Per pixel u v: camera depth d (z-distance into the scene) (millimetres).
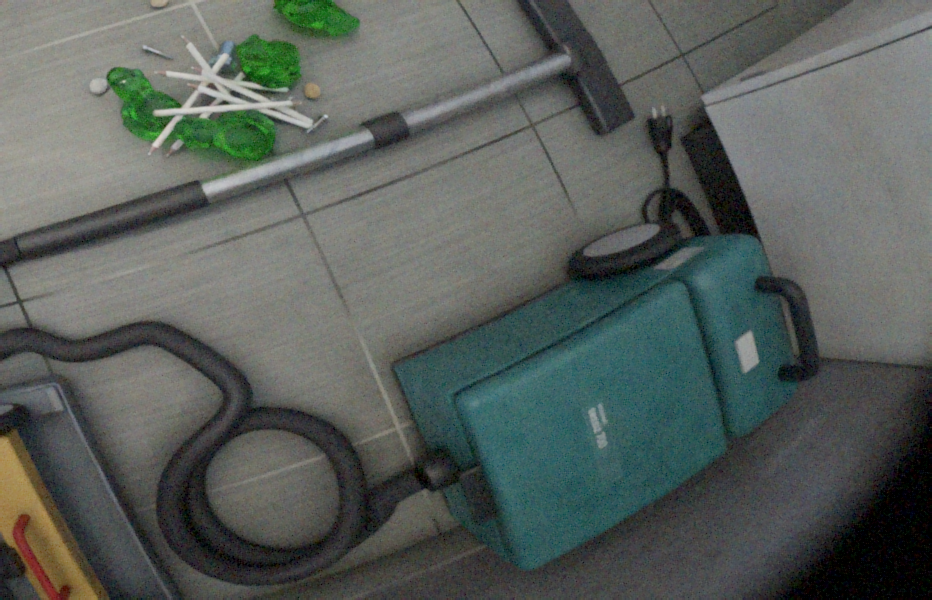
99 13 813
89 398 657
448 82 751
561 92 734
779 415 410
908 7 343
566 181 696
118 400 655
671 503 390
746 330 403
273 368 655
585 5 772
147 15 807
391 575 501
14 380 669
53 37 806
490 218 691
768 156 534
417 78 756
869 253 384
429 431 537
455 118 736
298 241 703
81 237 684
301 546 570
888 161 356
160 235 717
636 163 692
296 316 674
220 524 579
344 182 721
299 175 728
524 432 411
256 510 594
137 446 634
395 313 664
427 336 651
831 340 433
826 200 448
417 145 728
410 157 724
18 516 517
